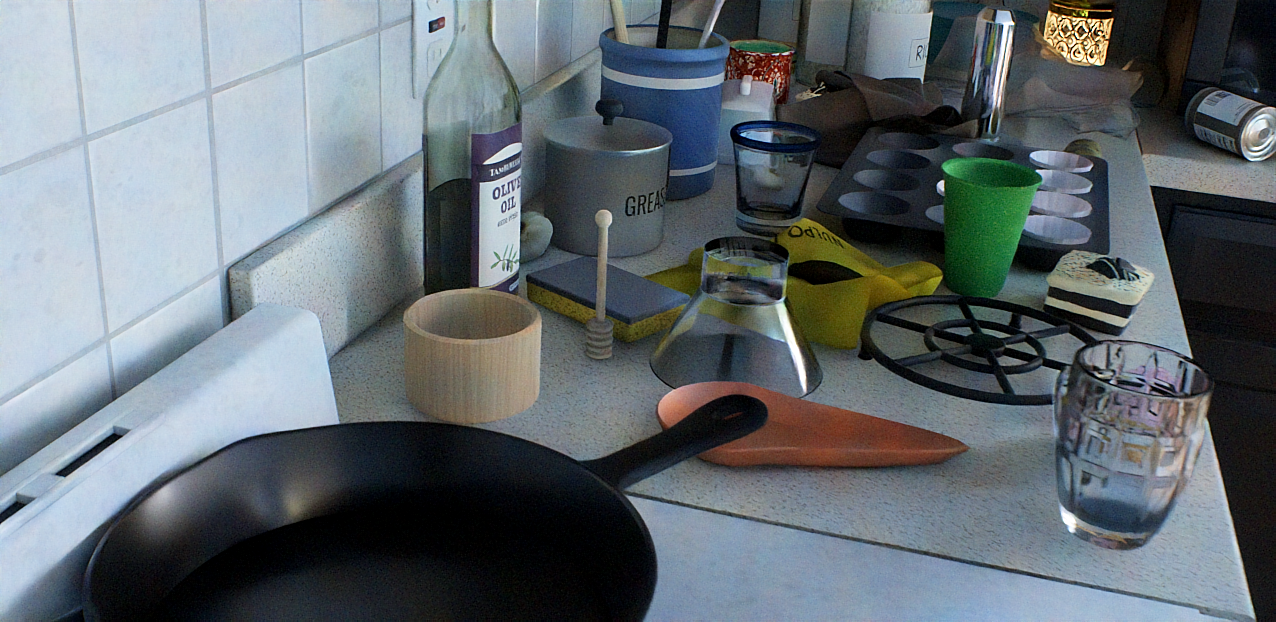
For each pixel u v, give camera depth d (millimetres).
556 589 662
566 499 691
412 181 1015
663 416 854
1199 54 1684
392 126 1006
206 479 668
